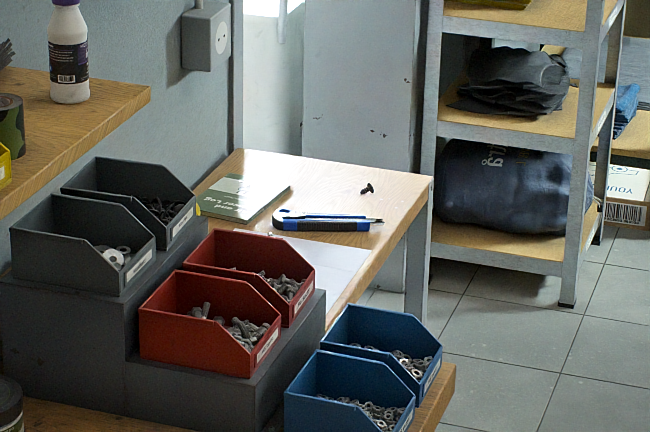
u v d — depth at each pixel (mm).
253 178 2539
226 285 1810
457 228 4081
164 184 1928
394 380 1788
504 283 4076
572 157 4028
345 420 1713
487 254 3976
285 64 4018
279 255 1915
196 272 1845
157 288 1785
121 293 1748
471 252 3988
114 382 1777
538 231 4013
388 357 1809
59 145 1526
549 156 4019
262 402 1753
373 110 3841
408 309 2659
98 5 2127
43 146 1523
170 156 2445
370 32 3767
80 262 1743
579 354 3752
